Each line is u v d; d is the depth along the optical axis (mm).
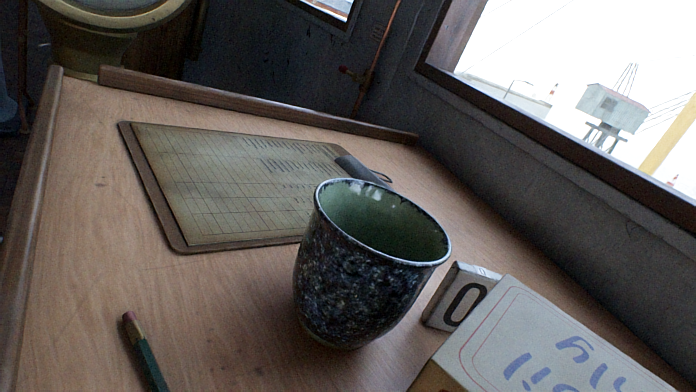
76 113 398
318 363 243
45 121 315
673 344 418
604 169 503
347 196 277
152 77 504
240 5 1986
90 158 339
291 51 1474
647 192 456
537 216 585
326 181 255
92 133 376
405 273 212
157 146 394
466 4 834
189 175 369
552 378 172
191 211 322
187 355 214
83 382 181
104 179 321
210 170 393
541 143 589
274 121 615
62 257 238
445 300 302
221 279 274
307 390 224
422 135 854
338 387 234
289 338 252
